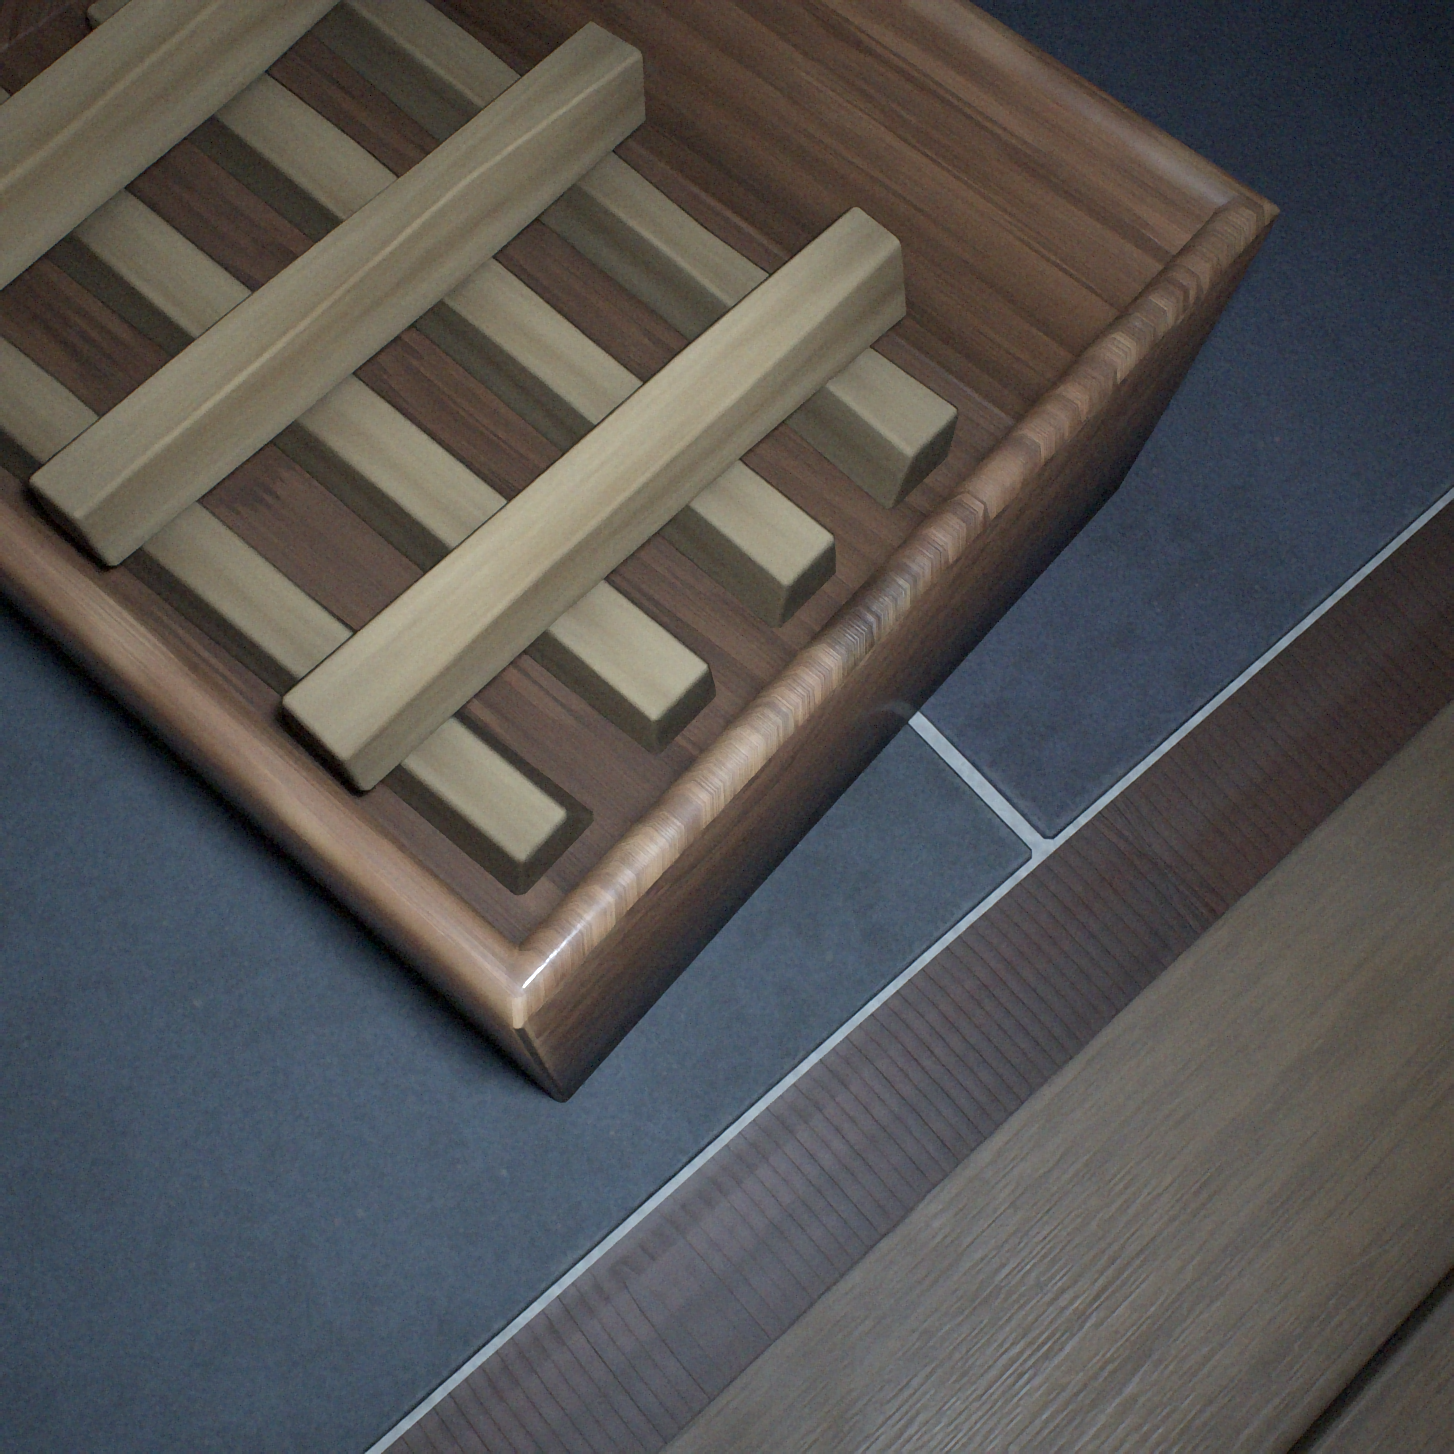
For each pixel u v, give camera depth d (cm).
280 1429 27.1
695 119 34.6
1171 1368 28.8
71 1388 27.2
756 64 31.6
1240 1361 28.9
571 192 34.3
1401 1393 28.8
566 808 28.8
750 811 23.5
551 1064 24.5
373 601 32.2
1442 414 36.4
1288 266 37.8
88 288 34.4
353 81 37.3
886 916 31.1
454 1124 29.2
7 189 30.6
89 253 32.9
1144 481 35.3
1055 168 27.9
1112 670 33.5
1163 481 35.3
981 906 31.5
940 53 27.7
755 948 30.8
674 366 29.3
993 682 33.2
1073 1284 29.3
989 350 33.3
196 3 32.3
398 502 31.0
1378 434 36.1
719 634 32.3
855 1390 28.4
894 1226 29.4
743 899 30.3
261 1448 27.0
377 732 27.0
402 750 28.2
